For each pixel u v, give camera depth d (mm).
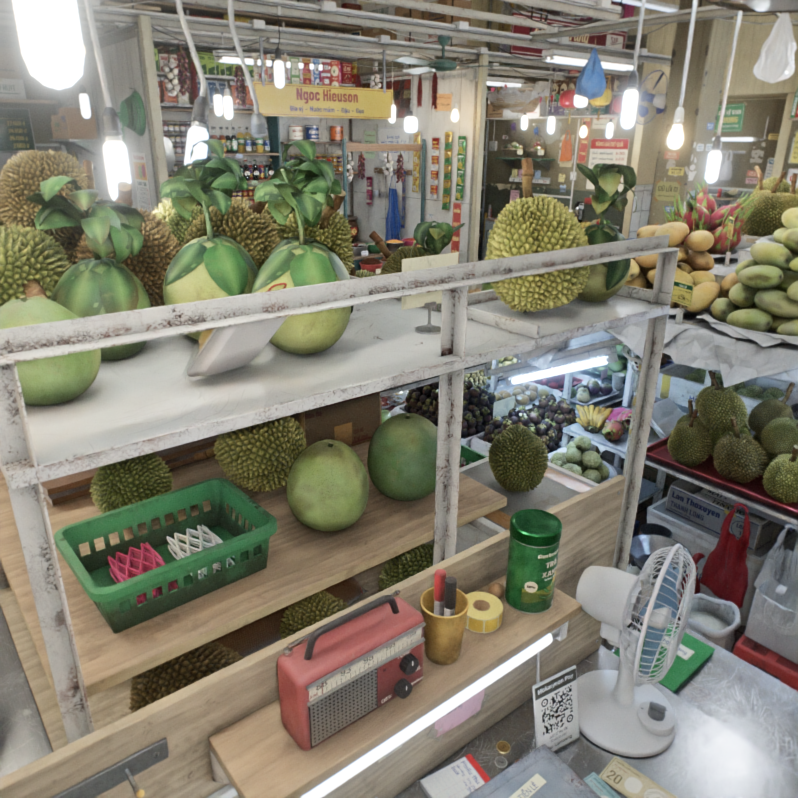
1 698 1313
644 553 2654
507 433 1611
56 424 835
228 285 1091
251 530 1153
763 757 1246
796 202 3158
